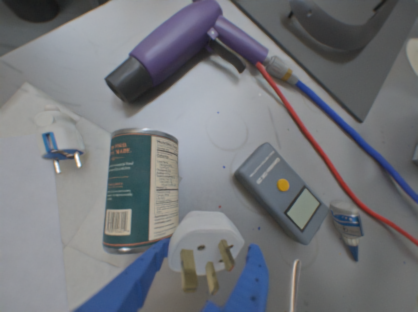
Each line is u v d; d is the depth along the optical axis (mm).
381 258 235
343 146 263
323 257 214
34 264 145
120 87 163
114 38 208
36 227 150
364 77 303
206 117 216
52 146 141
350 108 277
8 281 139
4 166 154
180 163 195
